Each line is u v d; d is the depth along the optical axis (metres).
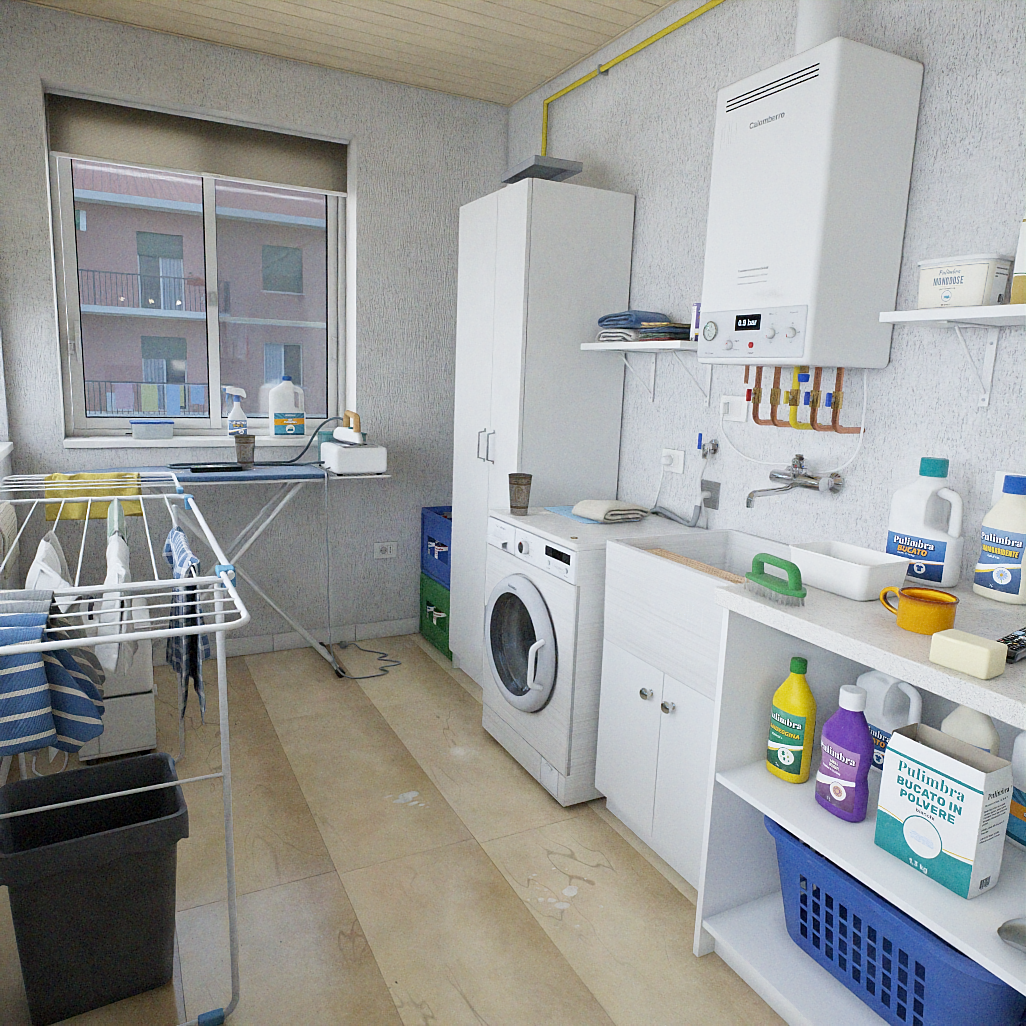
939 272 1.653
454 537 3.354
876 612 1.498
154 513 3.282
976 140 1.727
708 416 2.550
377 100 3.409
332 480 3.610
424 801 2.403
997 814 1.314
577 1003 1.652
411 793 2.444
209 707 2.999
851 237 1.804
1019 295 1.529
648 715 2.106
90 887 1.530
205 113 3.185
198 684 1.586
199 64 3.074
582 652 2.303
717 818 1.745
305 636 3.359
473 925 1.873
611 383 2.925
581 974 1.733
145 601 2.731
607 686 2.280
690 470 2.642
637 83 2.805
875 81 1.755
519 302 2.724
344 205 3.596
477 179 3.681
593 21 2.775
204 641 1.899
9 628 1.077
